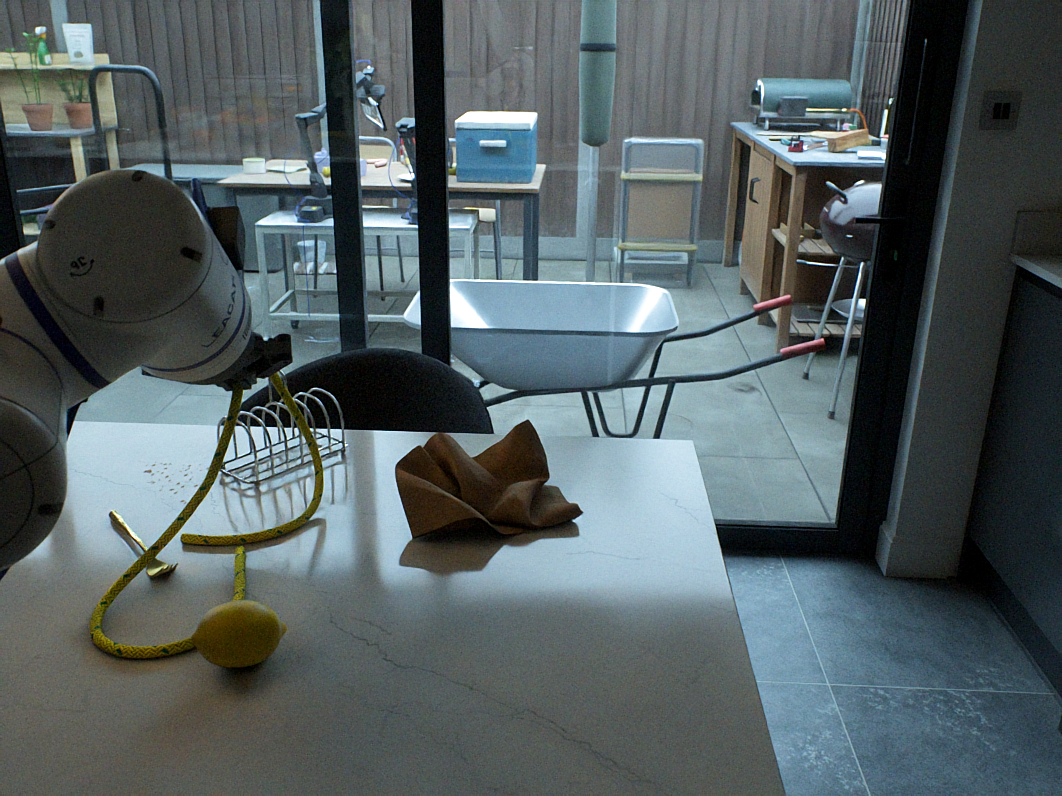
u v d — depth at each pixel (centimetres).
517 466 109.7
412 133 419.0
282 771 68.5
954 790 194.1
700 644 83.3
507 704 75.6
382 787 67.2
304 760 69.6
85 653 81.1
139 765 68.9
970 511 260.9
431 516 99.0
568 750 70.8
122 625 85.0
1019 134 228.9
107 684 77.3
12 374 49.0
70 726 72.7
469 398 164.9
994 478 247.1
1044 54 222.4
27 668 79.2
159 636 83.5
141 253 58.3
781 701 219.4
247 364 83.5
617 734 72.5
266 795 66.3
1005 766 200.6
